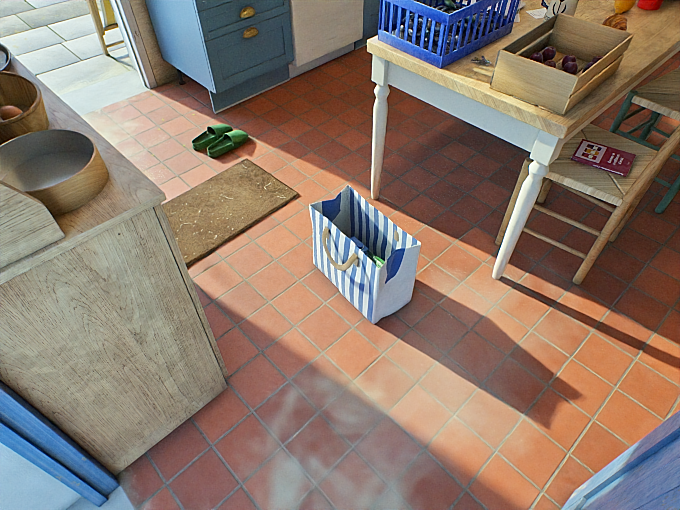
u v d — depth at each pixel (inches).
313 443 59.11
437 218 86.15
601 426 60.58
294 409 62.04
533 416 61.39
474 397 63.09
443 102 65.38
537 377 65.03
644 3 72.74
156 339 48.40
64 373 42.30
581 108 55.27
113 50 131.04
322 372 65.56
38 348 38.89
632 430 60.28
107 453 53.26
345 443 59.09
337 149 100.47
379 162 82.76
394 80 69.91
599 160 67.63
